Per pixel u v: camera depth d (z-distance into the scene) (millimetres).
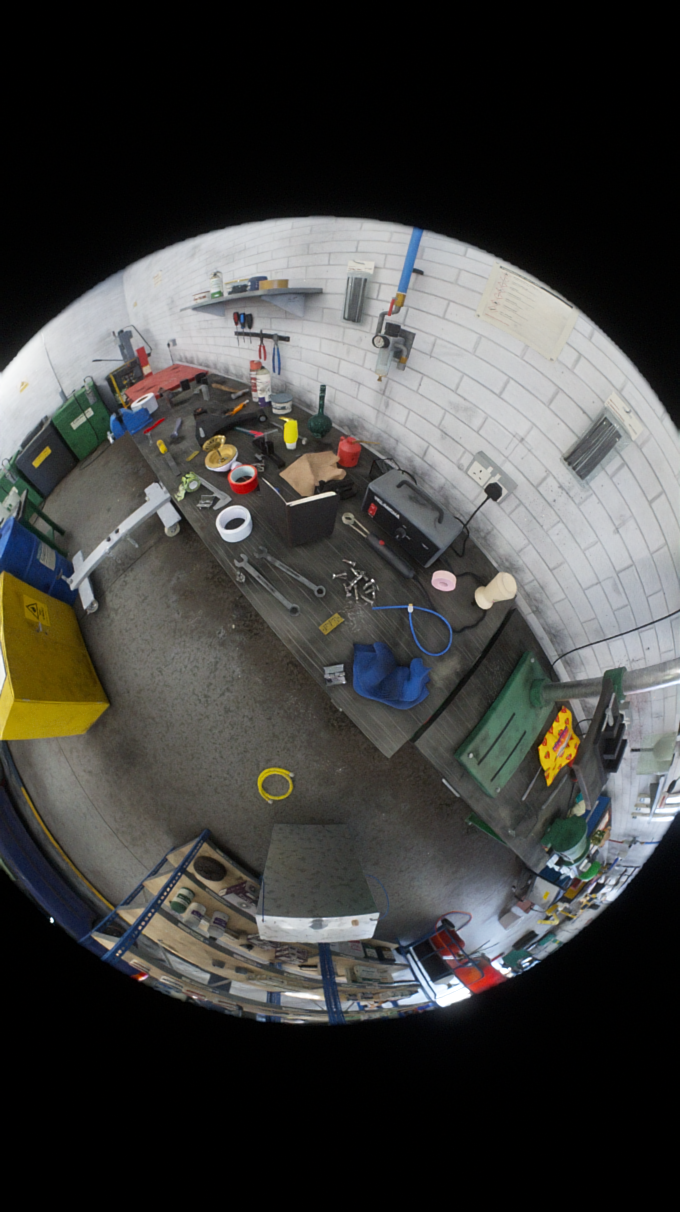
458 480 665
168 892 472
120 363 1315
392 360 460
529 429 343
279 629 639
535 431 333
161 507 1537
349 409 760
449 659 649
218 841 1143
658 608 200
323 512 593
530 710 624
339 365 594
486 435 465
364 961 449
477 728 627
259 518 716
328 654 632
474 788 591
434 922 901
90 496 1731
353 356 525
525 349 158
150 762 1245
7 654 497
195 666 1437
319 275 206
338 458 766
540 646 727
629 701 368
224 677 1436
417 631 663
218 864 960
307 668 621
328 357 583
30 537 855
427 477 761
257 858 1132
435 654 645
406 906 1011
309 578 678
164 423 853
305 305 374
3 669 457
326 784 1318
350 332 432
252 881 963
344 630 650
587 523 360
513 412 343
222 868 952
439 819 1268
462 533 762
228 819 1202
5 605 563
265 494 586
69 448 1626
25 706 531
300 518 582
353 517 710
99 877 727
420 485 814
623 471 166
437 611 671
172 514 1524
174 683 1398
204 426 790
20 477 1047
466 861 1144
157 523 1667
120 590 1513
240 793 1262
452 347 301
